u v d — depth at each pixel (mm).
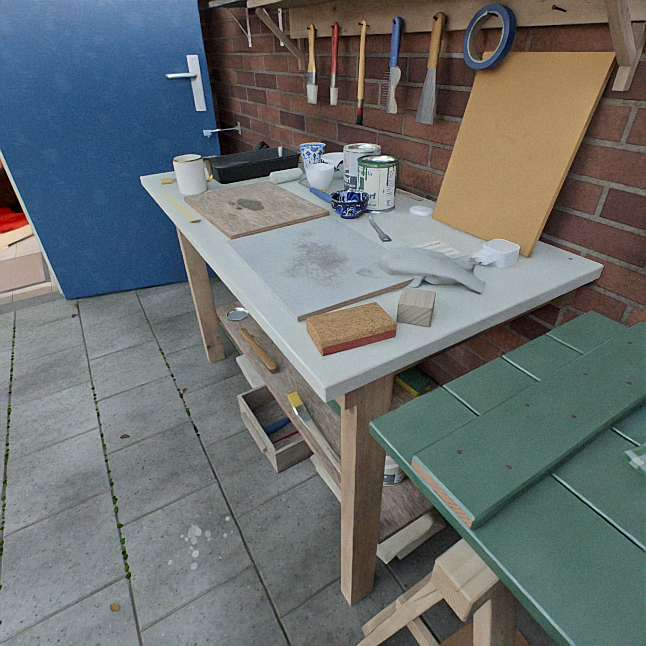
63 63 1731
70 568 1099
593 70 662
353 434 656
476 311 638
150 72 1834
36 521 1215
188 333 1991
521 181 778
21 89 1736
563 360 598
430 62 887
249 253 810
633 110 647
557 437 458
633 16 593
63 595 1045
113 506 1247
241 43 1768
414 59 991
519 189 783
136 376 1740
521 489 411
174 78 1826
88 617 1003
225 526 1186
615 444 473
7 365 1824
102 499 1267
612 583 353
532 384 559
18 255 2812
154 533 1174
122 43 1752
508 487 409
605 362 561
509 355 611
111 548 1141
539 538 387
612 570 361
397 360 559
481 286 673
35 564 1110
